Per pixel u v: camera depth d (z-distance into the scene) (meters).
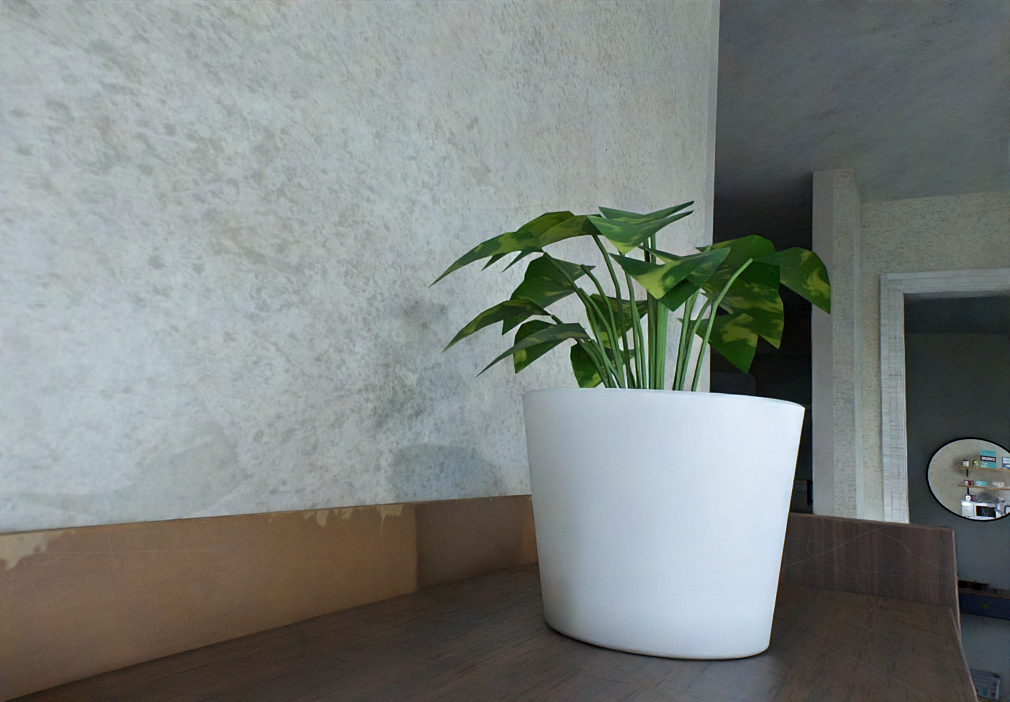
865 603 0.534
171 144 0.349
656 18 1.029
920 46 1.885
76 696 0.265
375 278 0.478
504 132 0.637
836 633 0.430
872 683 0.337
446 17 0.559
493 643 0.357
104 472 0.318
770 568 0.366
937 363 5.623
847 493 2.500
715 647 0.350
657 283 0.311
